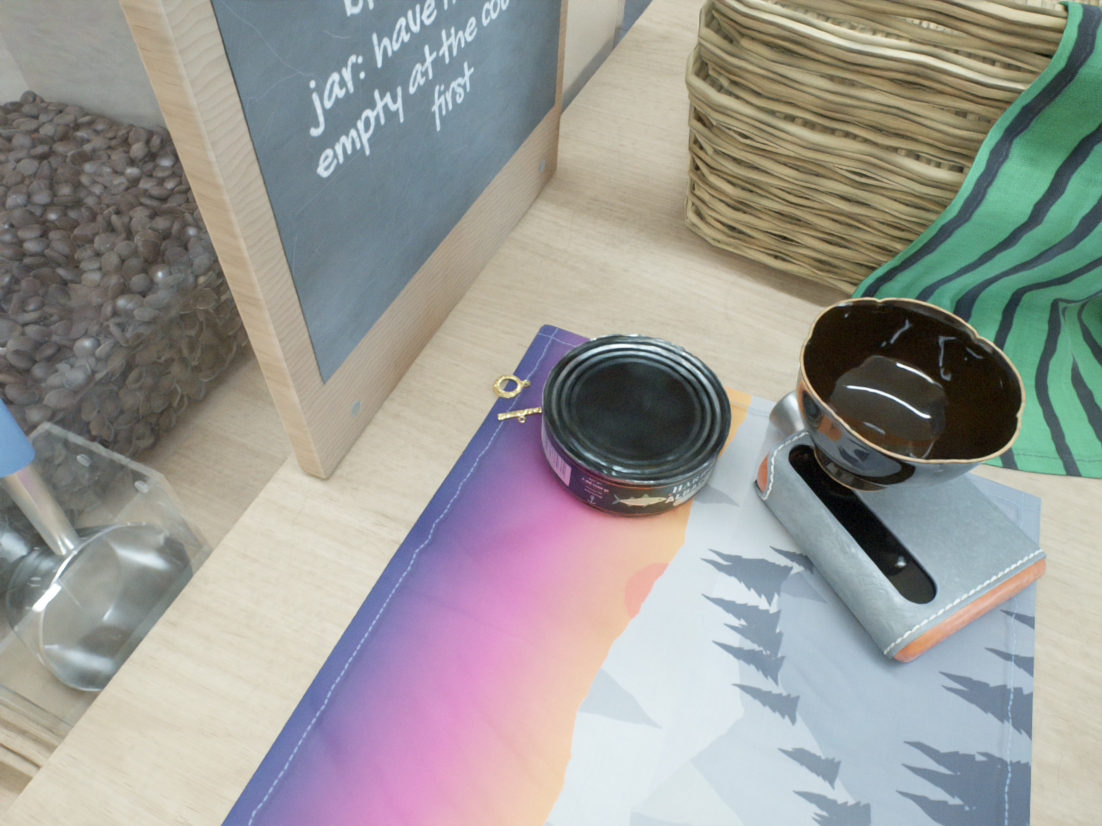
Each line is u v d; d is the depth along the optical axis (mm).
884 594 294
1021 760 286
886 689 300
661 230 467
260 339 275
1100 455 374
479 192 389
